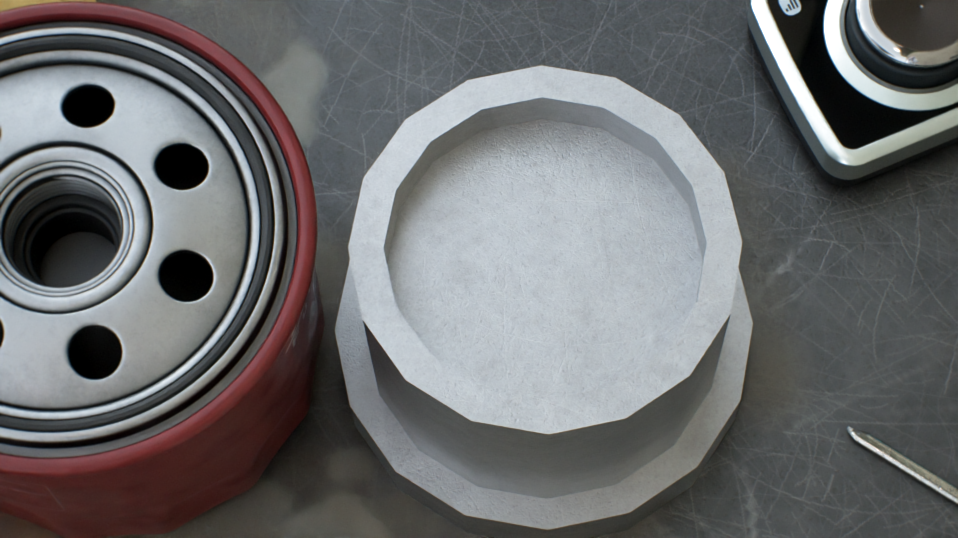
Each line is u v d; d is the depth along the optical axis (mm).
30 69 507
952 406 568
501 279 513
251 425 517
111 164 497
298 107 594
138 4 603
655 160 520
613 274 513
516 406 492
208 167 500
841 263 580
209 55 507
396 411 542
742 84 594
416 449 548
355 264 502
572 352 508
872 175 582
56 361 485
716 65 596
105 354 499
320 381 572
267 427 529
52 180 501
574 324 510
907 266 579
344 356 555
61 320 486
